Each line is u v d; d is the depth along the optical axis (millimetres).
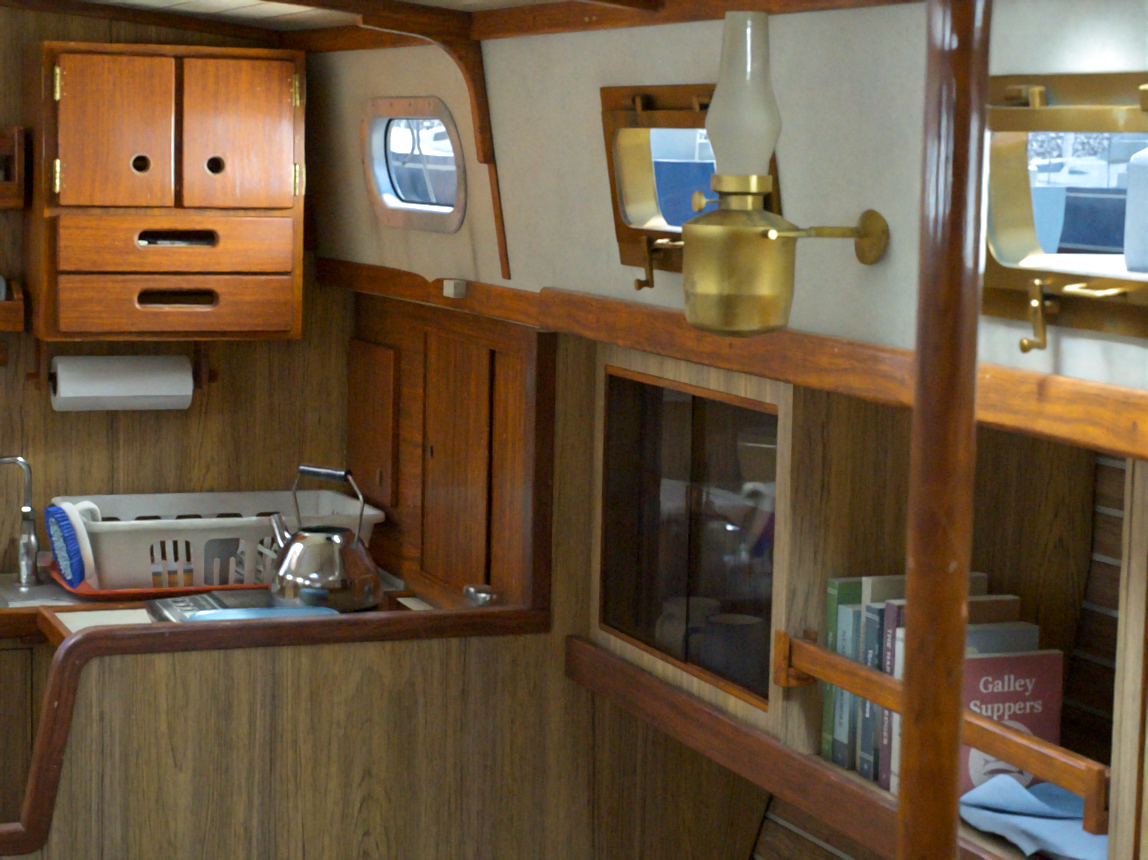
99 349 4357
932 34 1491
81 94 4066
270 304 4218
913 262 2524
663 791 3666
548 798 3602
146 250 4134
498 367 3858
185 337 4189
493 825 3576
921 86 2447
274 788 3453
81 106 4069
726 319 2499
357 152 4209
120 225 4113
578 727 3606
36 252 4153
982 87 1489
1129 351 2190
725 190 2509
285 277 4224
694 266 2510
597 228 3310
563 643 3583
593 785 3625
